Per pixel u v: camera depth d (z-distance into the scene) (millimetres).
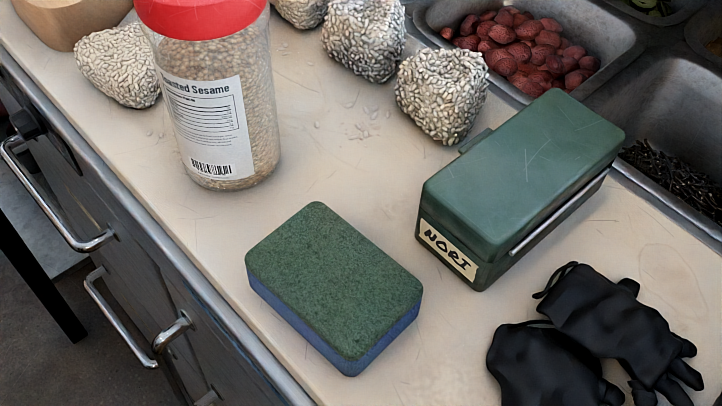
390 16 509
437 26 625
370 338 365
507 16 642
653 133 625
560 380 366
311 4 544
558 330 388
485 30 635
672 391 368
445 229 405
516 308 414
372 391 380
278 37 561
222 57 387
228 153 421
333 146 490
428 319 408
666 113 605
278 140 466
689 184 593
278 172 474
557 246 443
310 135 496
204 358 674
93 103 509
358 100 519
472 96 474
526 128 427
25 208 1298
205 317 522
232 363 546
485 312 412
